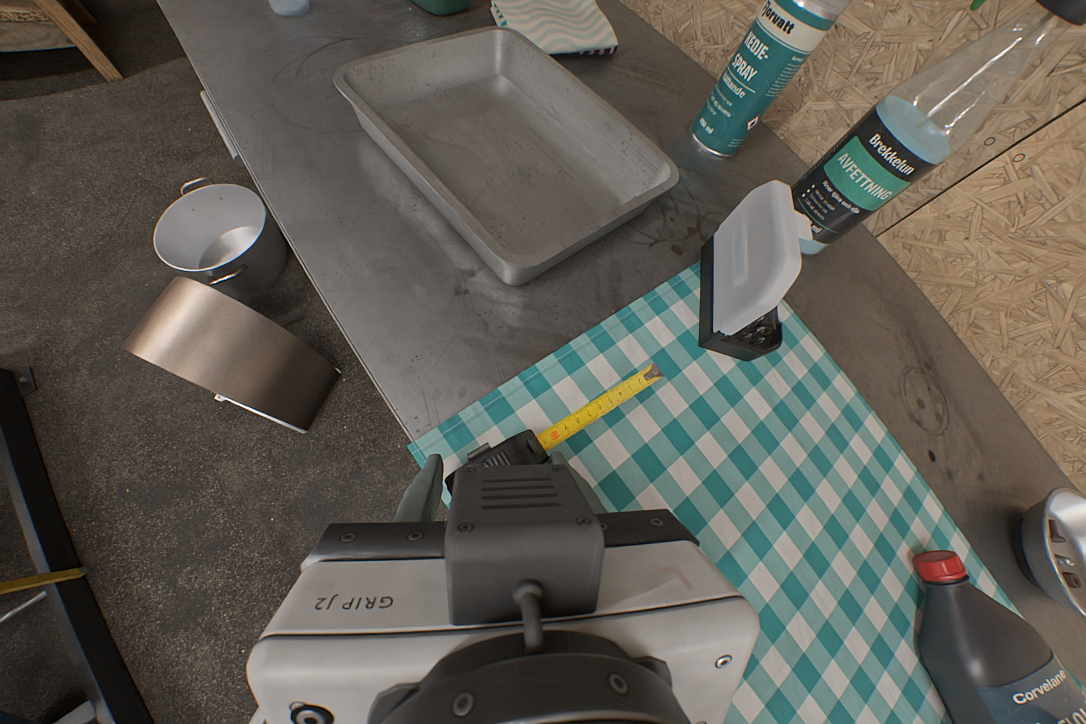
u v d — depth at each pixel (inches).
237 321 28.08
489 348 9.48
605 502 8.74
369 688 2.14
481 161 11.36
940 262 13.50
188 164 47.05
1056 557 10.54
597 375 9.80
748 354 10.46
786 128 15.59
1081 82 8.67
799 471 10.11
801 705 7.98
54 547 28.56
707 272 11.21
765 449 10.11
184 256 40.04
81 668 25.47
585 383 9.65
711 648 2.57
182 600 31.53
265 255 40.17
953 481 11.38
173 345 25.37
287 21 12.38
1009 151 10.23
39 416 33.24
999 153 10.65
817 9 8.94
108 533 31.67
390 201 10.38
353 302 9.16
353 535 3.51
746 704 7.78
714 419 10.08
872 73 11.96
